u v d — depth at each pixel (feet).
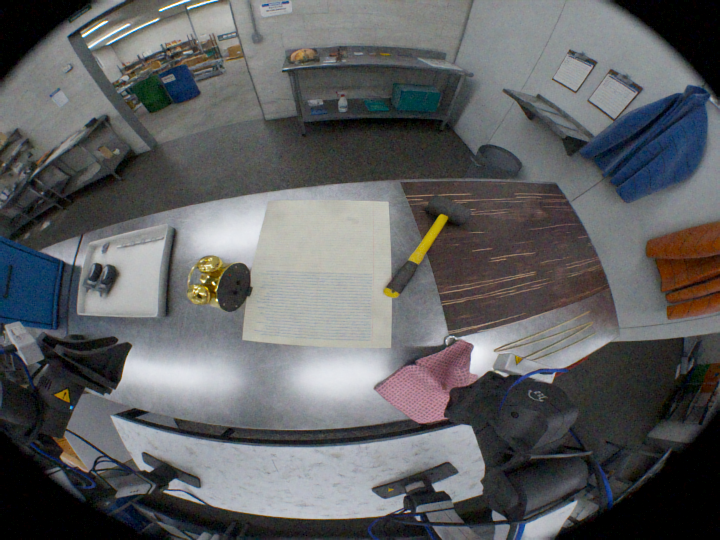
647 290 1.818
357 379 1.284
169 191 5.534
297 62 3.539
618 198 2.233
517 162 4.290
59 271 1.437
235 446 0.987
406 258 1.631
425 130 6.661
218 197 5.370
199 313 1.435
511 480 0.202
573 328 1.358
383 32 3.529
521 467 0.261
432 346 1.374
